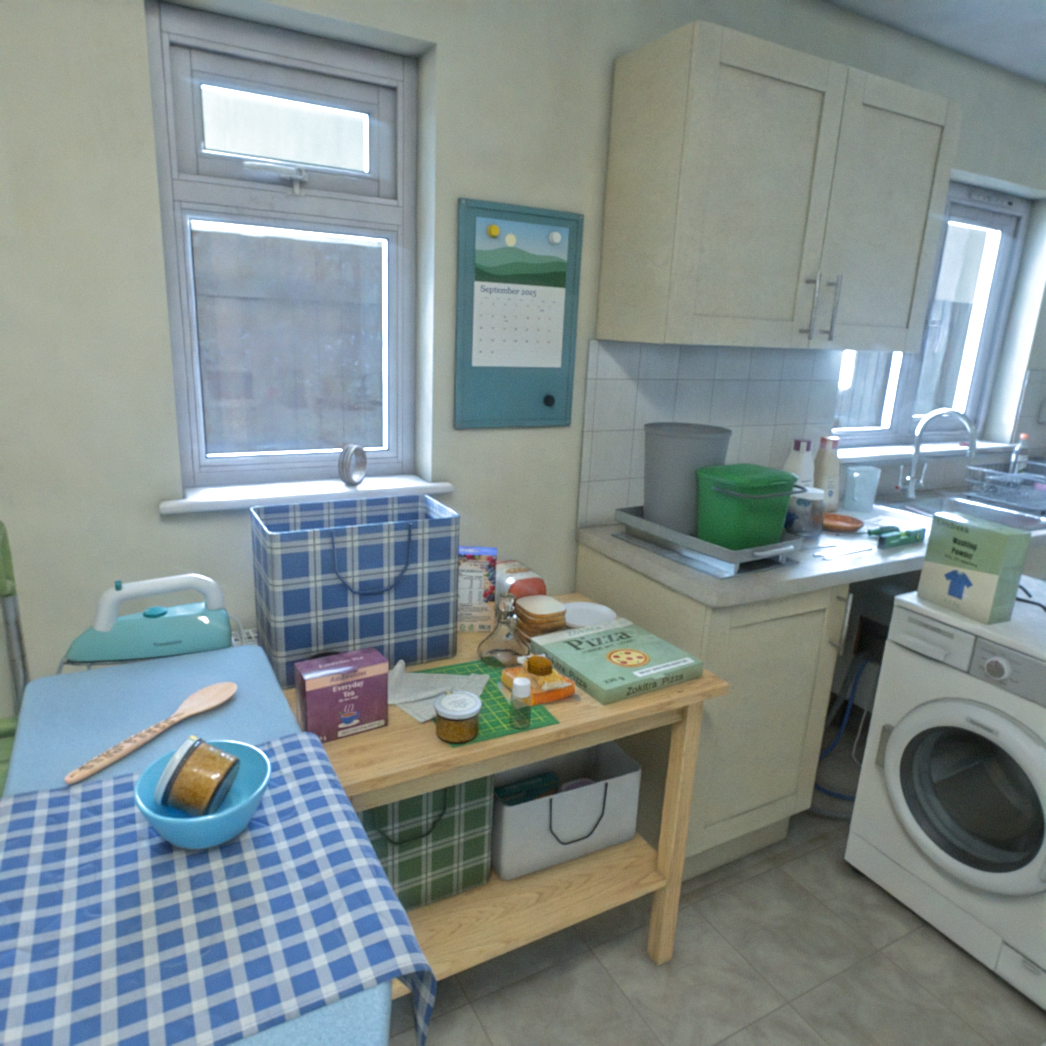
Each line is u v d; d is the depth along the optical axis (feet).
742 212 5.898
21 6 4.254
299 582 4.629
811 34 7.038
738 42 5.448
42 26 4.321
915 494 9.463
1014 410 10.484
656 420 7.283
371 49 5.567
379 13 5.176
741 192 5.842
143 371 5.032
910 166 6.696
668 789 5.459
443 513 5.350
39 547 4.998
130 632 4.327
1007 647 5.468
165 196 5.167
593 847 5.804
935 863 6.127
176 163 5.148
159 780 2.709
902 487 8.983
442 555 5.078
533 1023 5.259
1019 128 8.901
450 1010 5.329
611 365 6.856
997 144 8.777
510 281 6.134
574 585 7.349
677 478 6.389
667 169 5.672
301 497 5.673
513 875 5.491
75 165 4.564
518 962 5.759
